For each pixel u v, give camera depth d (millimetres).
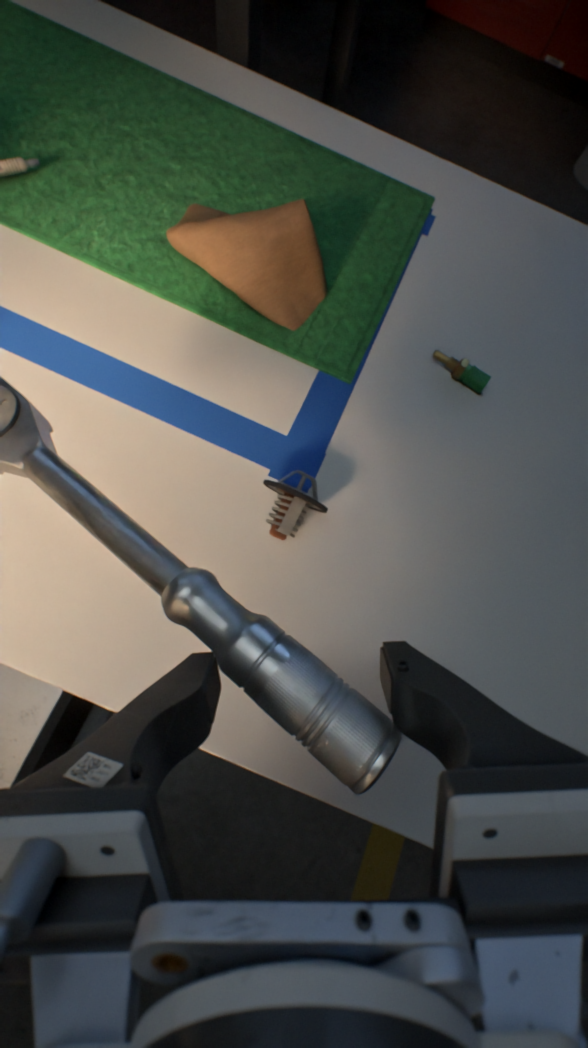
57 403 356
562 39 1806
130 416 362
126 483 344
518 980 71
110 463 347
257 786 936
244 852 895
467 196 520
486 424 418
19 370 360
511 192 536
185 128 476
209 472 358
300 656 146
